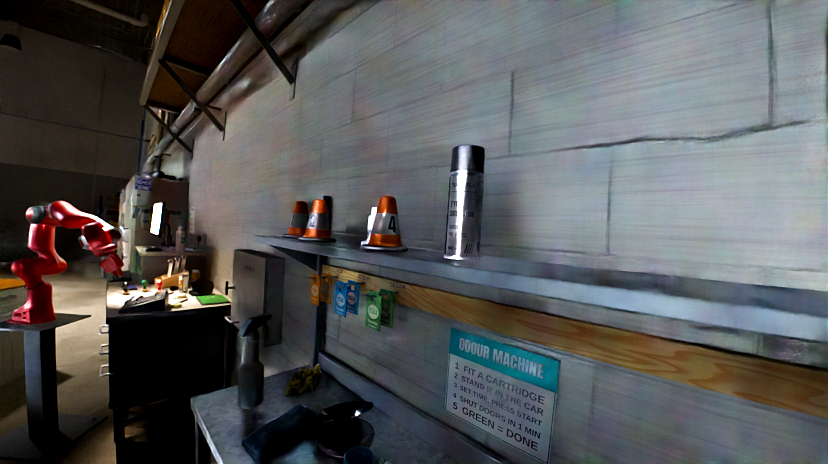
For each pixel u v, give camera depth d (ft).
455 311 2.273
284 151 4.727
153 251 7.110
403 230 2.845
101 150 25.606
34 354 5.141
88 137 24.884
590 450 1.704
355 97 3.462
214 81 5.707
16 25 18.523
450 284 2.452
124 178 26.963
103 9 16.447
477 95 2.340
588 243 1.772
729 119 1.355
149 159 14.140
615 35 1.700
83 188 24.860
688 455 1.397
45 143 22.873
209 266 7.668
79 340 9.770
